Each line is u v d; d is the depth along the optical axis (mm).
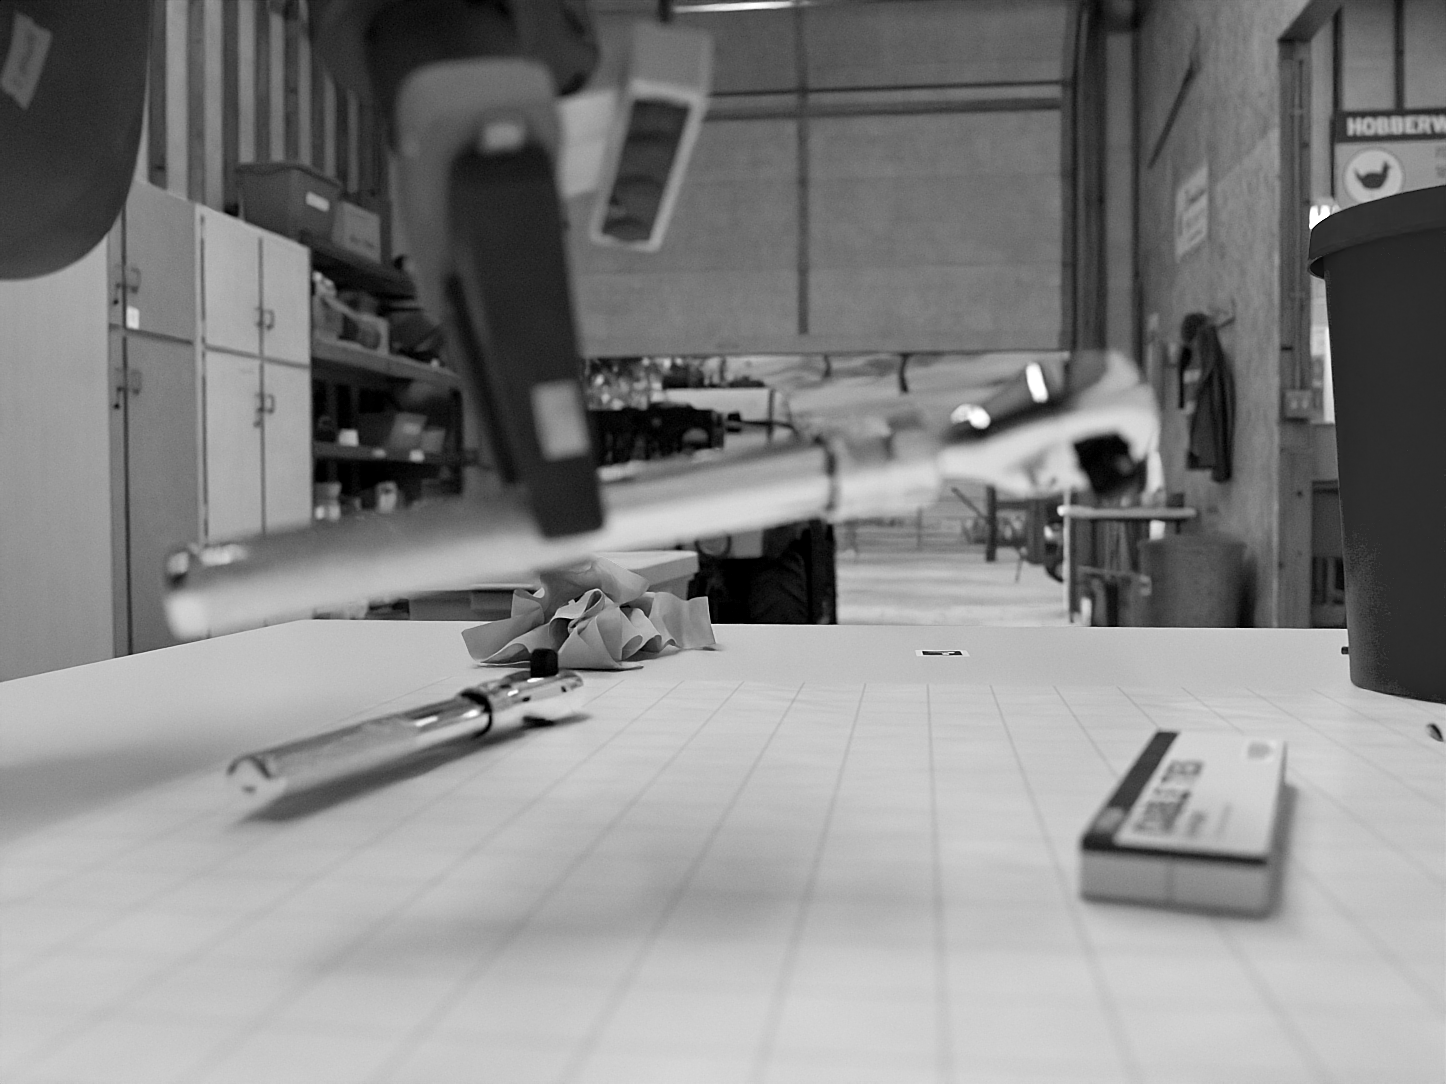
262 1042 344
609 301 9827
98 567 4487
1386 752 719
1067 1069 327
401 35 425
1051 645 1240
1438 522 871
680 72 413
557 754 730
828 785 650
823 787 646
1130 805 506
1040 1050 339
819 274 9632
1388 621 914
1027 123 9413
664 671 1073
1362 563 939
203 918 446
